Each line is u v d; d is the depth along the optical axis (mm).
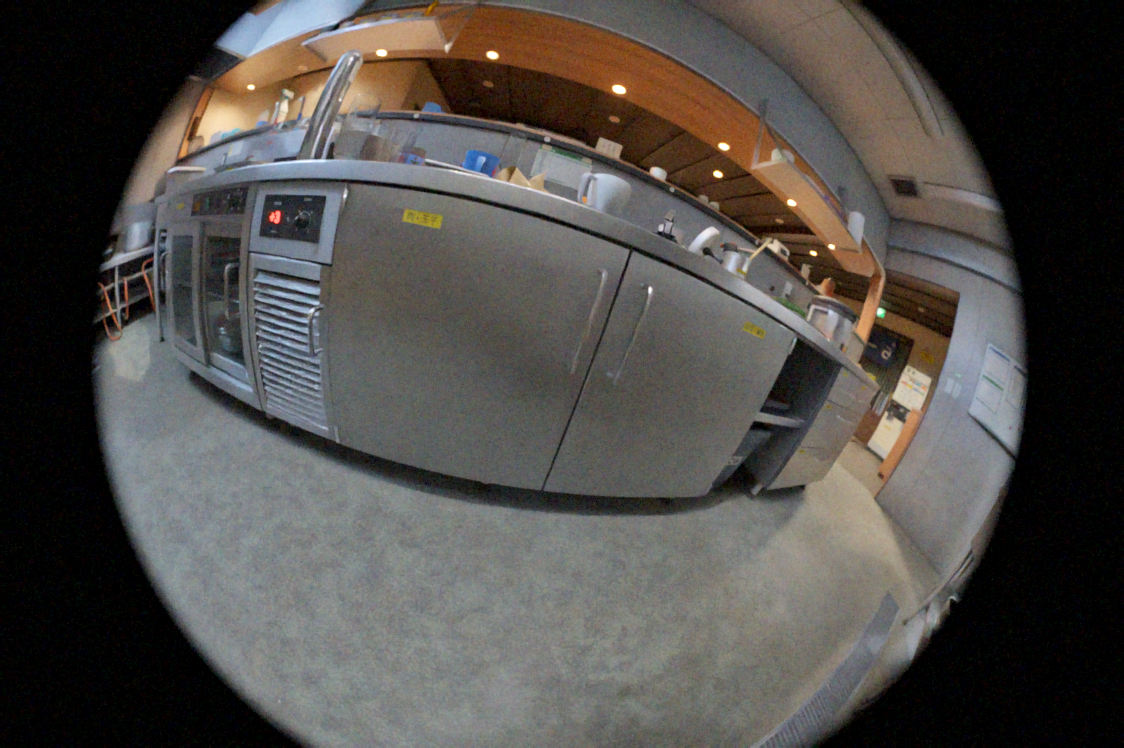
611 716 210
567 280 490
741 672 270
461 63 1445
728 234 1154
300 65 552
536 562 578
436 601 398
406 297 460
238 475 361
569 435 624
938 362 1414
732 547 726
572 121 2430
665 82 941
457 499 690
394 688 176
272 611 165
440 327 491
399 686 185
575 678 301
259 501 356
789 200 1508
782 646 309
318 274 413
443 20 598
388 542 482
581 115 2245
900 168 596
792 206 1567
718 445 721
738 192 2638
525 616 429
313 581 293
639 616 469
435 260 443
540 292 492
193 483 217
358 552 419
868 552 596
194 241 256
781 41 472
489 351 522
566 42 801
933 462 629
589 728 181
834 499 1094
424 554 496
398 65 1286
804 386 884
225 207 269
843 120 730
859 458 1992
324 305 439
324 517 446
